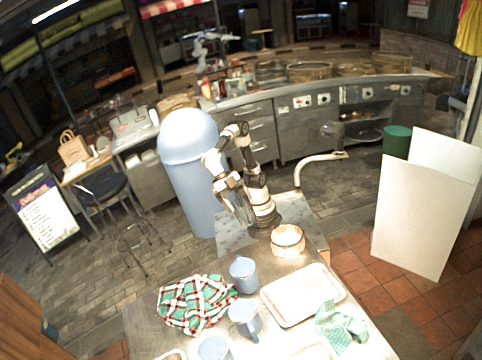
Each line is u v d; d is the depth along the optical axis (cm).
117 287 214.6
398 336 186.7
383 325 190.4
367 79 220.0
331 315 92.7
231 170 257.4
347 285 205.2
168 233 240.0
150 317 97.6
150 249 231.9
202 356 78.6
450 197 145.0
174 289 101.3
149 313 98.4
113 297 209.9
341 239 226.3
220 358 78.3
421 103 265.8
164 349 91.7
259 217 122.6
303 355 89.4
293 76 207.8
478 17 84.0
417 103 264.3
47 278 229.3
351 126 299.7
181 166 168.5
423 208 160.8
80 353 187.7
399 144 261.0
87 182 315.8
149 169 206.5
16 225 296.3
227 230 137.0
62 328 199.3
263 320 95.3
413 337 186.2
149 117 188.9
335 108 238.5
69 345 191.4
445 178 136.9
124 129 184.6
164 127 146.2
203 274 103.3
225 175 82.7
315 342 89.6
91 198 148.3
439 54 344.6
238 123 83.4
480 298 199.5
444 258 183.7
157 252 229.3
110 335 193.6
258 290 100.8
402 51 398.8
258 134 231.8
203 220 214.7
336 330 89.3
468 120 161.9
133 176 203.0
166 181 225.2
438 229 167.6
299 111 227.9
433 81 255.8
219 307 96.1
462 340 184.7
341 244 223.4
